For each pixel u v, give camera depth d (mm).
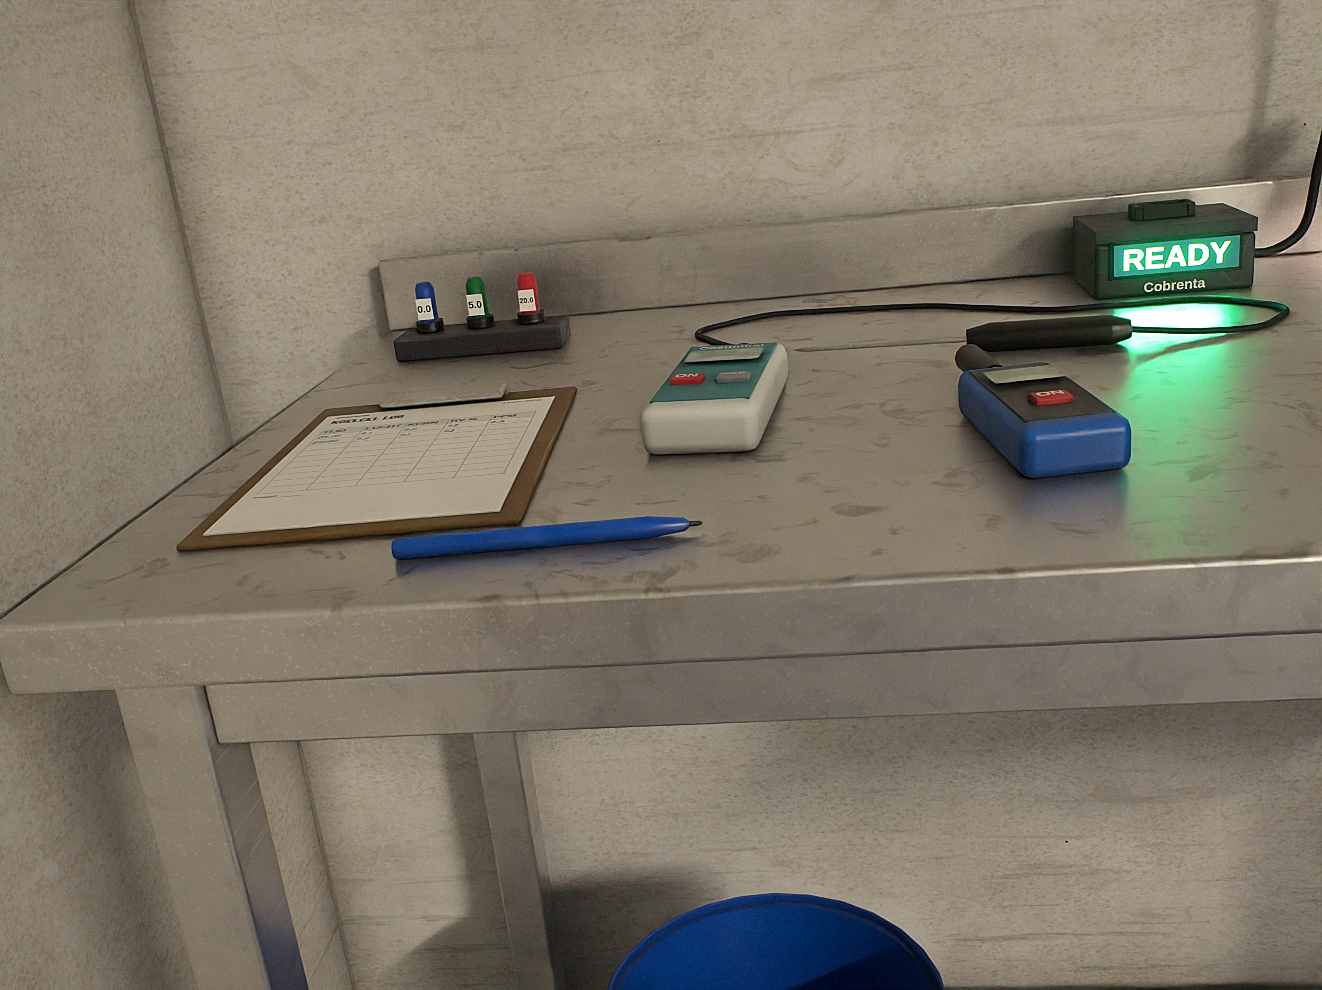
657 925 1318
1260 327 797
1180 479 570
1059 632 504
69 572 609
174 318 1096
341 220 1100
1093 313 887
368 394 889
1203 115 999
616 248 1056
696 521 567
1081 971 1283
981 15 991
